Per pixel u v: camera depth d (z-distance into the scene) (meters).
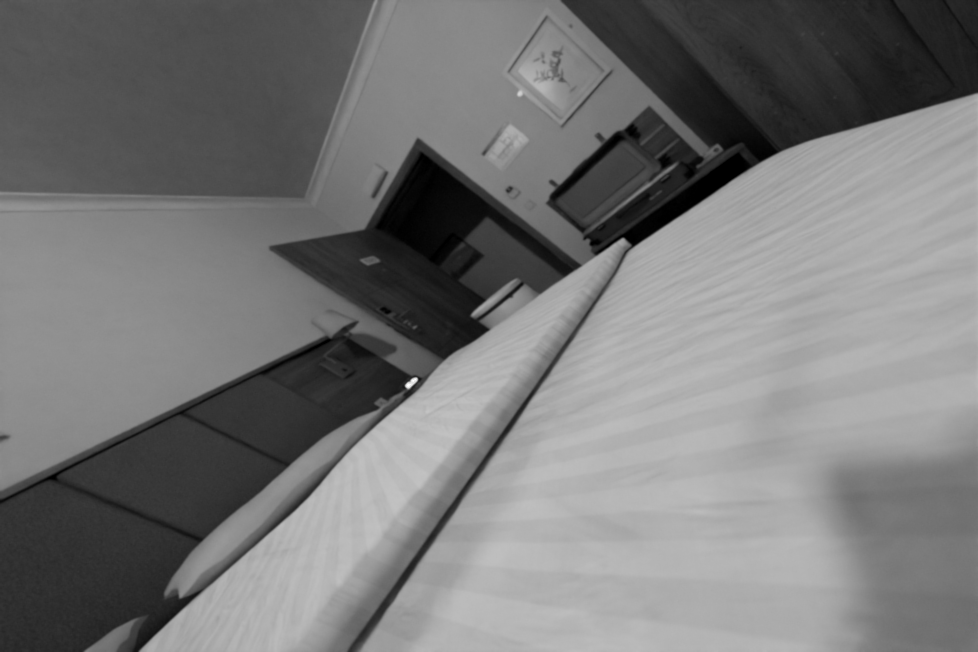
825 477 0.084
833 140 0.291
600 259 0.488
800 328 0.133
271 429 1.210
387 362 1.836
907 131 0.204
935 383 0.084
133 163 1.457
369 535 0.193
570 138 1.801
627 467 0.134
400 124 1.994
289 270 1.921
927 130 0.188
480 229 3.885
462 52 1.676
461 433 0.238
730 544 0.086
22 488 0.787
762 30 1.018
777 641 0.066
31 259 1.179
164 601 0.795
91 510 0.827
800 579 0.071
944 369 0.086
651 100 1.601
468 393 0.338
